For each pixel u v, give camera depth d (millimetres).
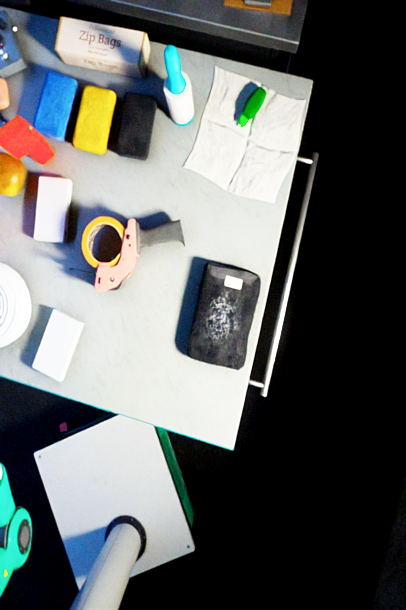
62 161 996
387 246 1783
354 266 1794
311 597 1797
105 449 1567
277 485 1812
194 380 967
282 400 1813
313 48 1818
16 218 1004
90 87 957
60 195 971
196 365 967
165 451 1629
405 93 1786
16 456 1906
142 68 949
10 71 990
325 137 1811
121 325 982
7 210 1006
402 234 1779
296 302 1812
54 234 971
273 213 956
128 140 948
